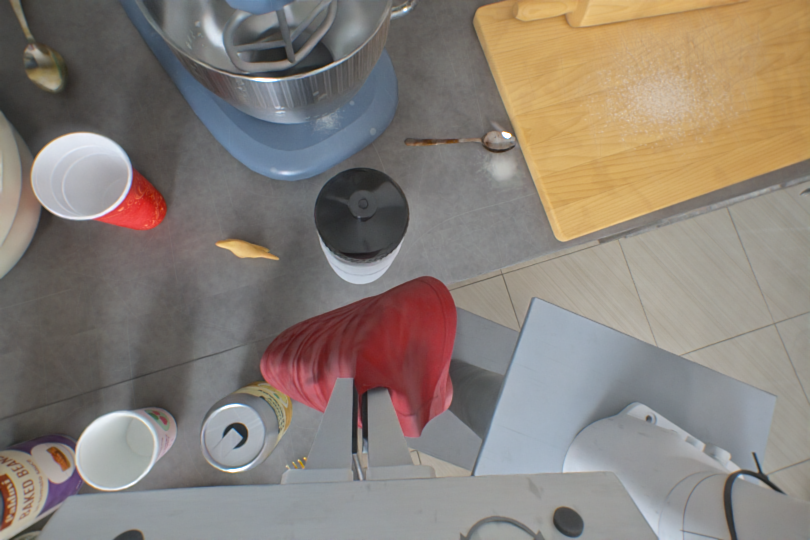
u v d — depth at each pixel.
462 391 1.005
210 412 0.368
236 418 0.366
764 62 0.583
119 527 0.087
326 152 0.486
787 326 1.556
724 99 0.569
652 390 0.537
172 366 0.469
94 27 0.511
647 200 0.538
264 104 0.363
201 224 0.493
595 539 0.088
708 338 1.517
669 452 0.430
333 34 0.476
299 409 0.476
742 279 1.562
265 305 0.488
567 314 0.538
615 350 0.539
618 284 1.508
